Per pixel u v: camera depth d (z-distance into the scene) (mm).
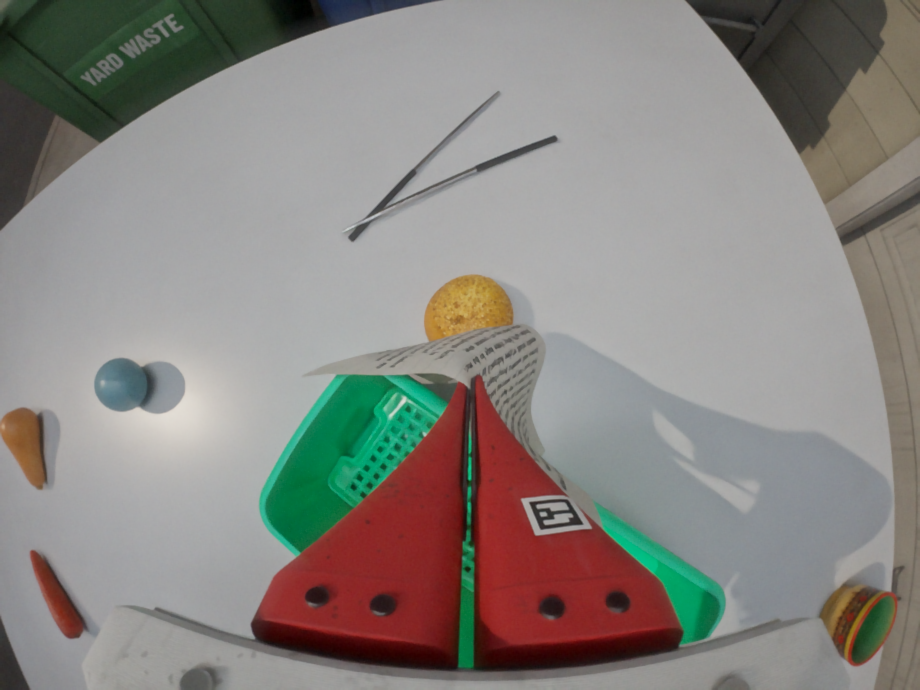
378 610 53
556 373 319
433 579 62
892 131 509
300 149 374
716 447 299
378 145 367
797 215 329
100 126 537
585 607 53
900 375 763
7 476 339
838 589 255
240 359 338
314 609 53
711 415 304
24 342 372
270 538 310
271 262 352
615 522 190
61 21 265
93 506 324
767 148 345
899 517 736
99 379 284
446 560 68
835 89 640
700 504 292
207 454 326
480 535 77
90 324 362
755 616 266
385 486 89
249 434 326
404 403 307
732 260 325
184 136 397
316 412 207
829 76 637
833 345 303
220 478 321
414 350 204
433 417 304
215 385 336
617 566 62
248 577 304
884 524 261
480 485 93
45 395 353
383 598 56
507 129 361
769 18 538
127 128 418
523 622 52
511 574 62
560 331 325
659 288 325
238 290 350
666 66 370
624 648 50
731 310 318
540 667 51
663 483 298
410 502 83
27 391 357
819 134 783
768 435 296
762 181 338
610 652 50
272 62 408
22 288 391
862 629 216
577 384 317
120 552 313
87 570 310
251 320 344
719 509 290
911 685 421
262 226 360
